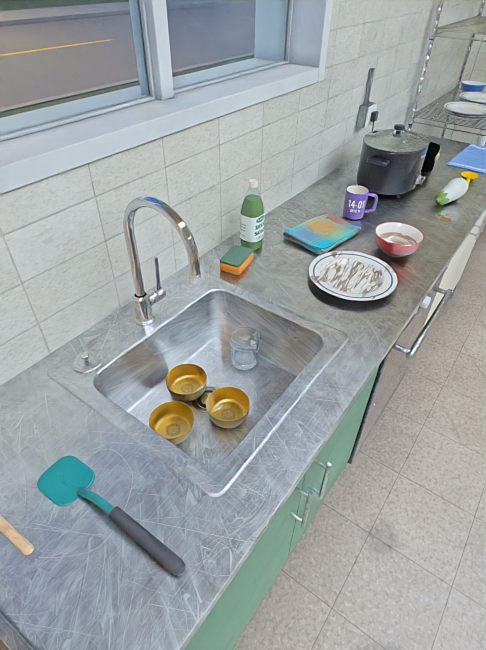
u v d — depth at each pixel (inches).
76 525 27.99
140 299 41.11
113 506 27.49
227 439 40.95
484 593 57.37
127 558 26.52
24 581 25.46
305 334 43.80
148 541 26.05
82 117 37.85
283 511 39.69
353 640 53.20
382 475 70.22
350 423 51.89
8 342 36.04
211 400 43.40
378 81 75.90
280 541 44.98
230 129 48.31
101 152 35.38
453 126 137.24
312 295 47.37
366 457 72.70
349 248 55.13
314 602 56.26
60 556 26.54
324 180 71.76
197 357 49.21
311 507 53.58
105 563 26.28
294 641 53.03
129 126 36.68
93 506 28.97
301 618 54.88
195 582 25.56
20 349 37.25
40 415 34.58
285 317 44.40
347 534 62.96
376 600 56.55
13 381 37.26
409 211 63.45
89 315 42.22
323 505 66.23
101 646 23.13
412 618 55.07
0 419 34.22
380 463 71.88
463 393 83.74
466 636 53.69
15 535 26.81
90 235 38.44
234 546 27.15
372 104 73.96
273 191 61.57
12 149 31.97
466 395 83.37
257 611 55.39
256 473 31.00
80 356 38.23
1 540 27.21
